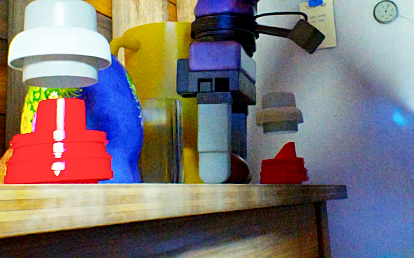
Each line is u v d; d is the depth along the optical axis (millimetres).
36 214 234
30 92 531
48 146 369
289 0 1820
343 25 1759
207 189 390
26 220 229
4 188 220
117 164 511
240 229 524
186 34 796
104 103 518
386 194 1643
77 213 258
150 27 794
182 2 2159
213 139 577
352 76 1726
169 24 793
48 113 383
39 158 364
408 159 1643
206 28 619
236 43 593
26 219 229
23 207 228
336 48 1753
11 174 371
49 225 241
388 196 1641
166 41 789
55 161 365
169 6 2113
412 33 1700
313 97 1746
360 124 1695
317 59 1763
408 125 1659
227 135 577
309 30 602
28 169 364
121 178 503
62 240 296
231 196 428
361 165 1675
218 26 612
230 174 595
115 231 340
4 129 1280
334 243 1659
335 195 769
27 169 365
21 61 415
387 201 1639
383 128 1676
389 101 1684
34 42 380
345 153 1693
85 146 378
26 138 373
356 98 1711
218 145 576
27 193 231
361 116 1699
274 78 1790
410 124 1658
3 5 1321
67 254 299
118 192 290
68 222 252
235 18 615
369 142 1680
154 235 381
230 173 579
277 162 779
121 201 292
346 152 1693
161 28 792
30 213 231
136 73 796
